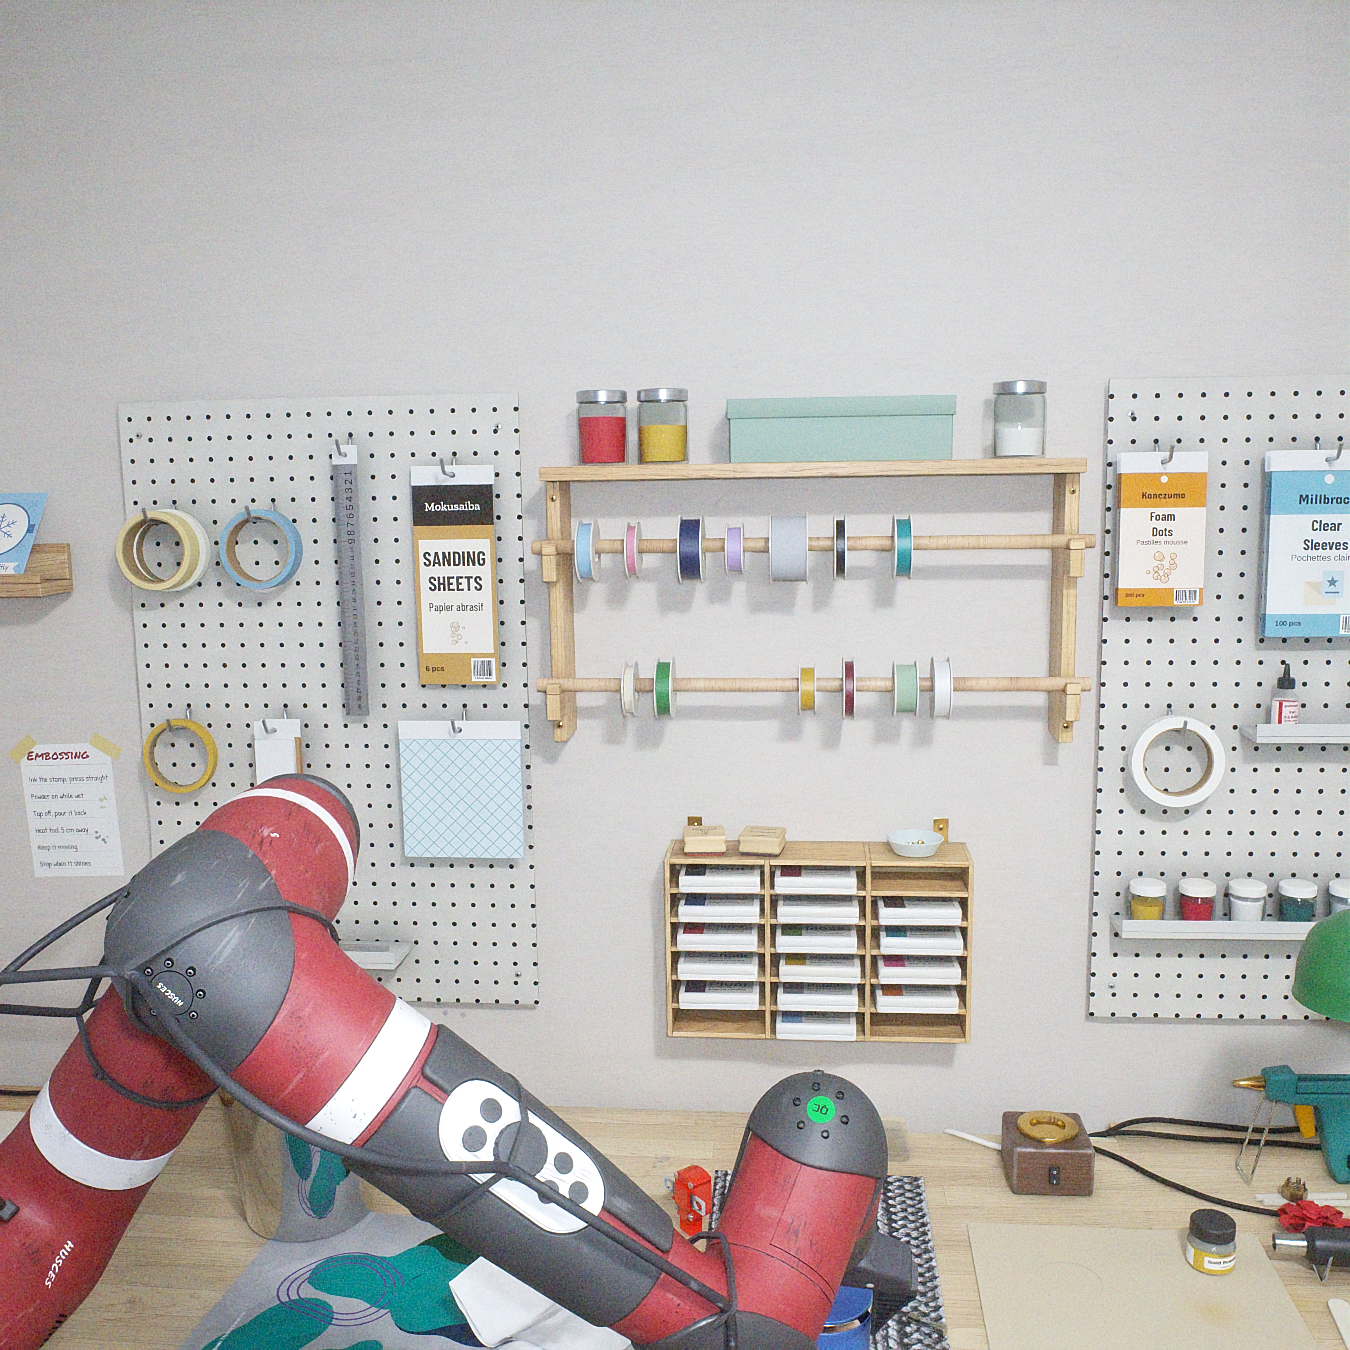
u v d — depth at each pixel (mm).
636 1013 1648
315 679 1599
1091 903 1570
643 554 1560
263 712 1612
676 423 1533
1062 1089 1608
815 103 1465
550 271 1521
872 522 1528
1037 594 1522
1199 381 1446
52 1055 1740
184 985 678
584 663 1587
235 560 1546
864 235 1481
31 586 1548
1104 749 1517
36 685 1662
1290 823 1508
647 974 1639
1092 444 1490
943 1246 1338
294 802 818
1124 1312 1220
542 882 1634
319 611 1585
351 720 1602
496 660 1553
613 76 1482
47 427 1610
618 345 1526
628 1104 1667
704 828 1564
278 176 1536
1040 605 1523
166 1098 892
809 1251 782
